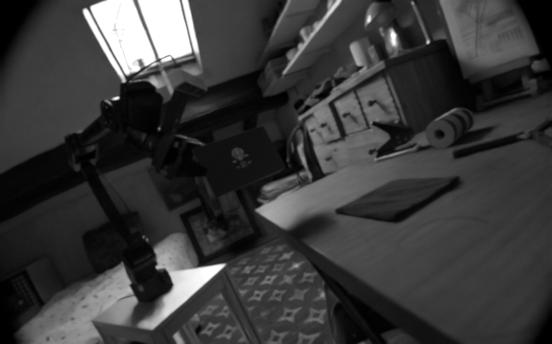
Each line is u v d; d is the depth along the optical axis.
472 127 0.584
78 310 1.453
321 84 1.405
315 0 1.516
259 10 1.839
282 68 1.971
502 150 0.352
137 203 2.886
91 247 2.444
